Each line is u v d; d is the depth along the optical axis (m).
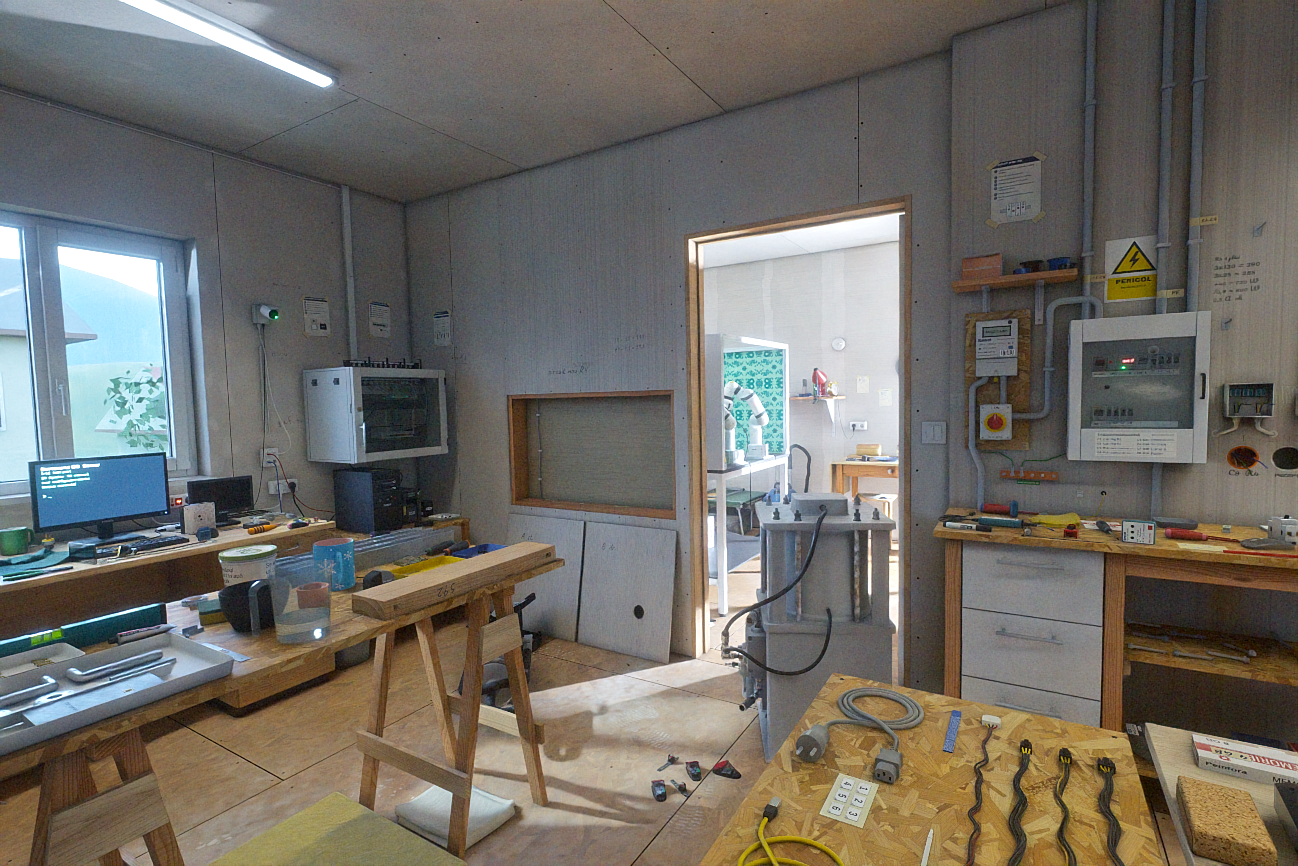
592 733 2.406
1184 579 1.680
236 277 3.144
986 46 2.183
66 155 2.586
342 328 3.630
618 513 3.274
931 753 0.870
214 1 1.952
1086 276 2.053
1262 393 1.853
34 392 2.625
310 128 2.861
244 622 1.334
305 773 2.188
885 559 2.118
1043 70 2.102
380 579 1.568
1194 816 0.659
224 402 3.104
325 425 3.352
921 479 2.477
